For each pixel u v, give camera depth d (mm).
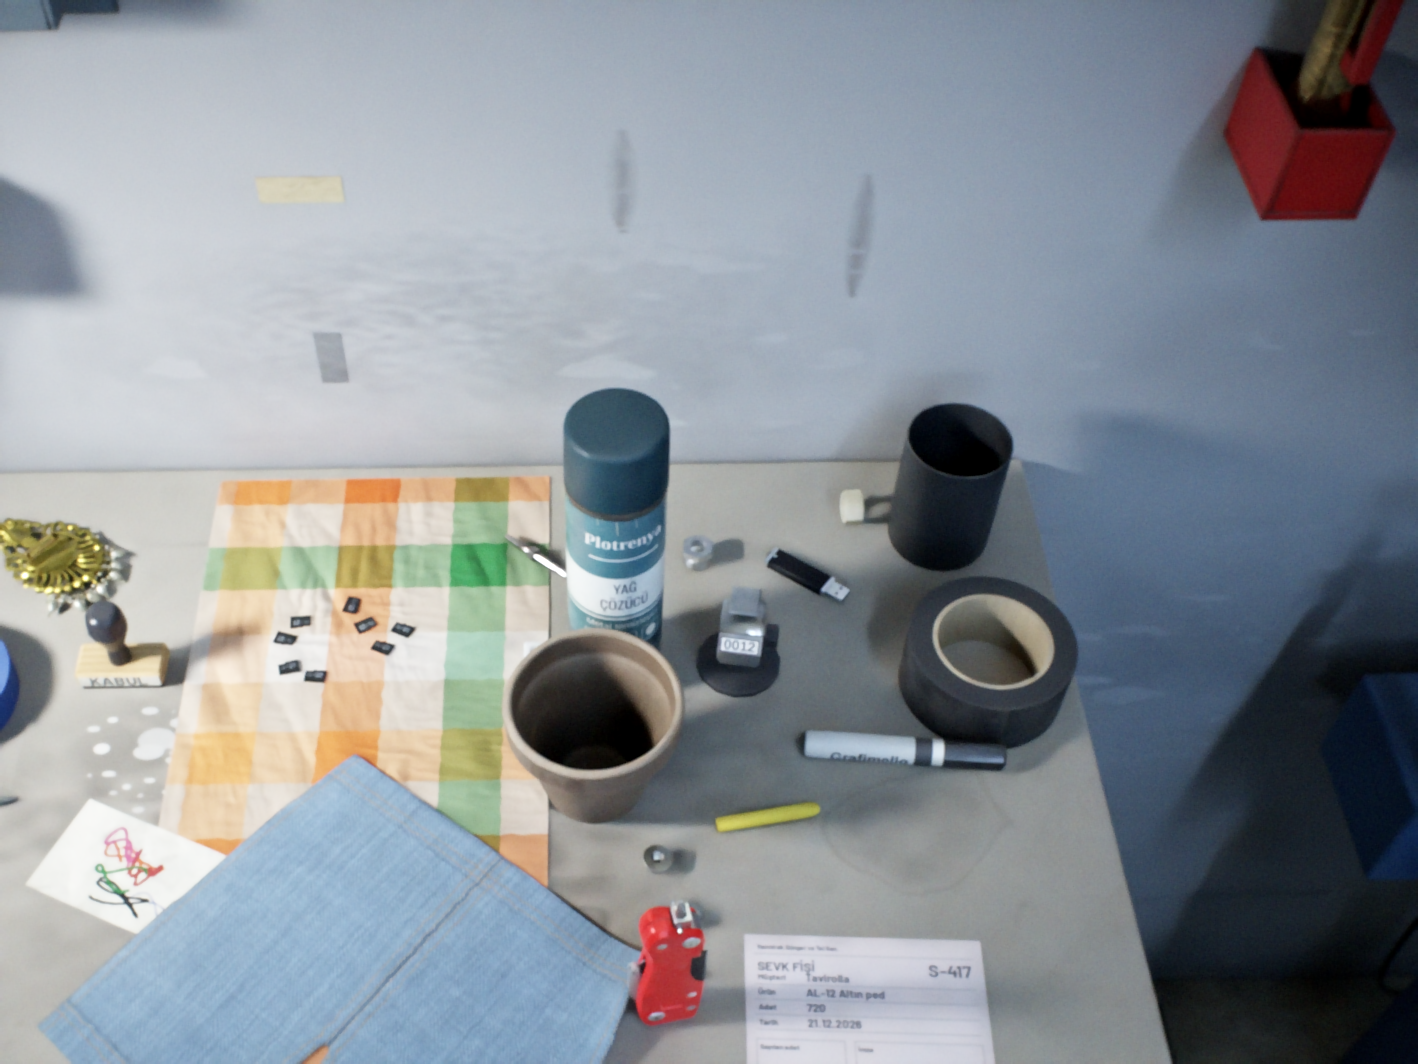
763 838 1026
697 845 1023
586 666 1019
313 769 1057
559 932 980
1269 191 944
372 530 1188
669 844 1023
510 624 1133
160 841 1021
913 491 1120
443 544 1179
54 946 978
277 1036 937
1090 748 1070
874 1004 955
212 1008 949
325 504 1204
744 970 969
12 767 1058
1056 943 981
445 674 1105
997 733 1051
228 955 970
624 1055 935
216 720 1081
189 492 1212
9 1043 939
